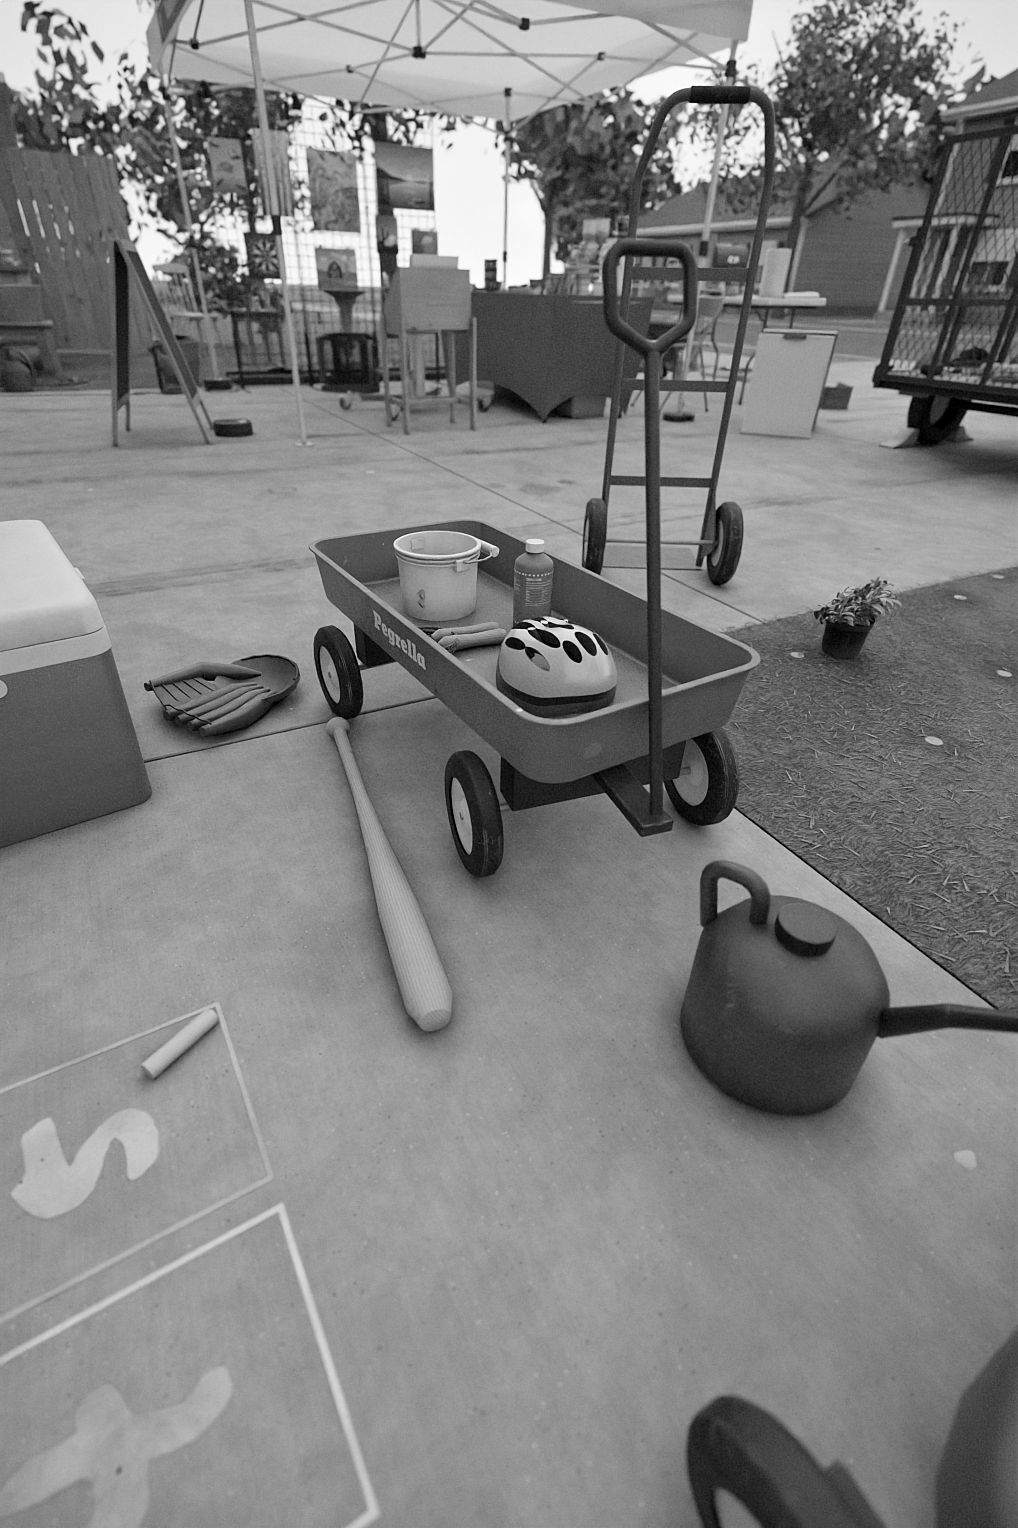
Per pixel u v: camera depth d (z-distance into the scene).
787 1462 0.449
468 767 1.050
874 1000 0.757
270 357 8.257
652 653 0.903
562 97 5.546
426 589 1.363
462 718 1.077
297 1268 0.685
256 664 1.663
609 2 3.712
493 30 5.347
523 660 1.075
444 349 5.936
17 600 1.071
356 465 3.706
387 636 1.231
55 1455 0.577
